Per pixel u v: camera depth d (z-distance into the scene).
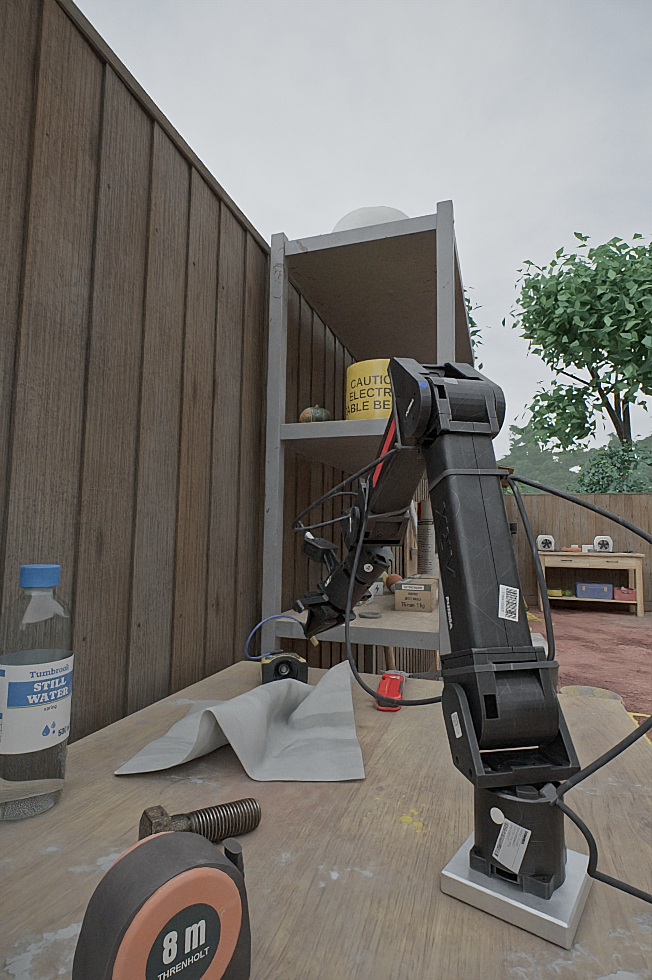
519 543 8.353
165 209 0.833
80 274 0.664
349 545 0.757
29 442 0.583
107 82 0.710
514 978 0.288
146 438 0.777
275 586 1.071
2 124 0.561
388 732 0.641
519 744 0.372
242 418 1.066
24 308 0.578
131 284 0.756
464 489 0.434
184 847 0.280
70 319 0.646
